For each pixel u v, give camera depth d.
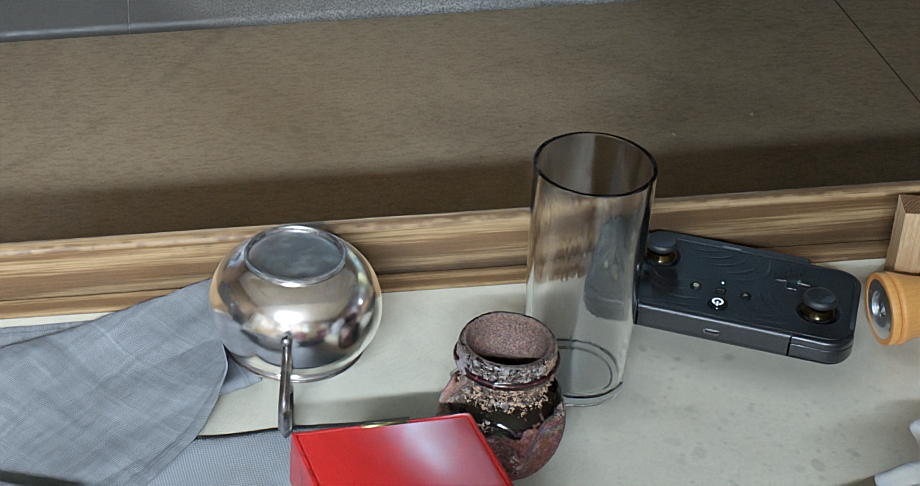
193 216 2.613
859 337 1.180
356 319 1.111
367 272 1.131
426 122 2.788
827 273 1.188
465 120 2.787
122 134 2.797
